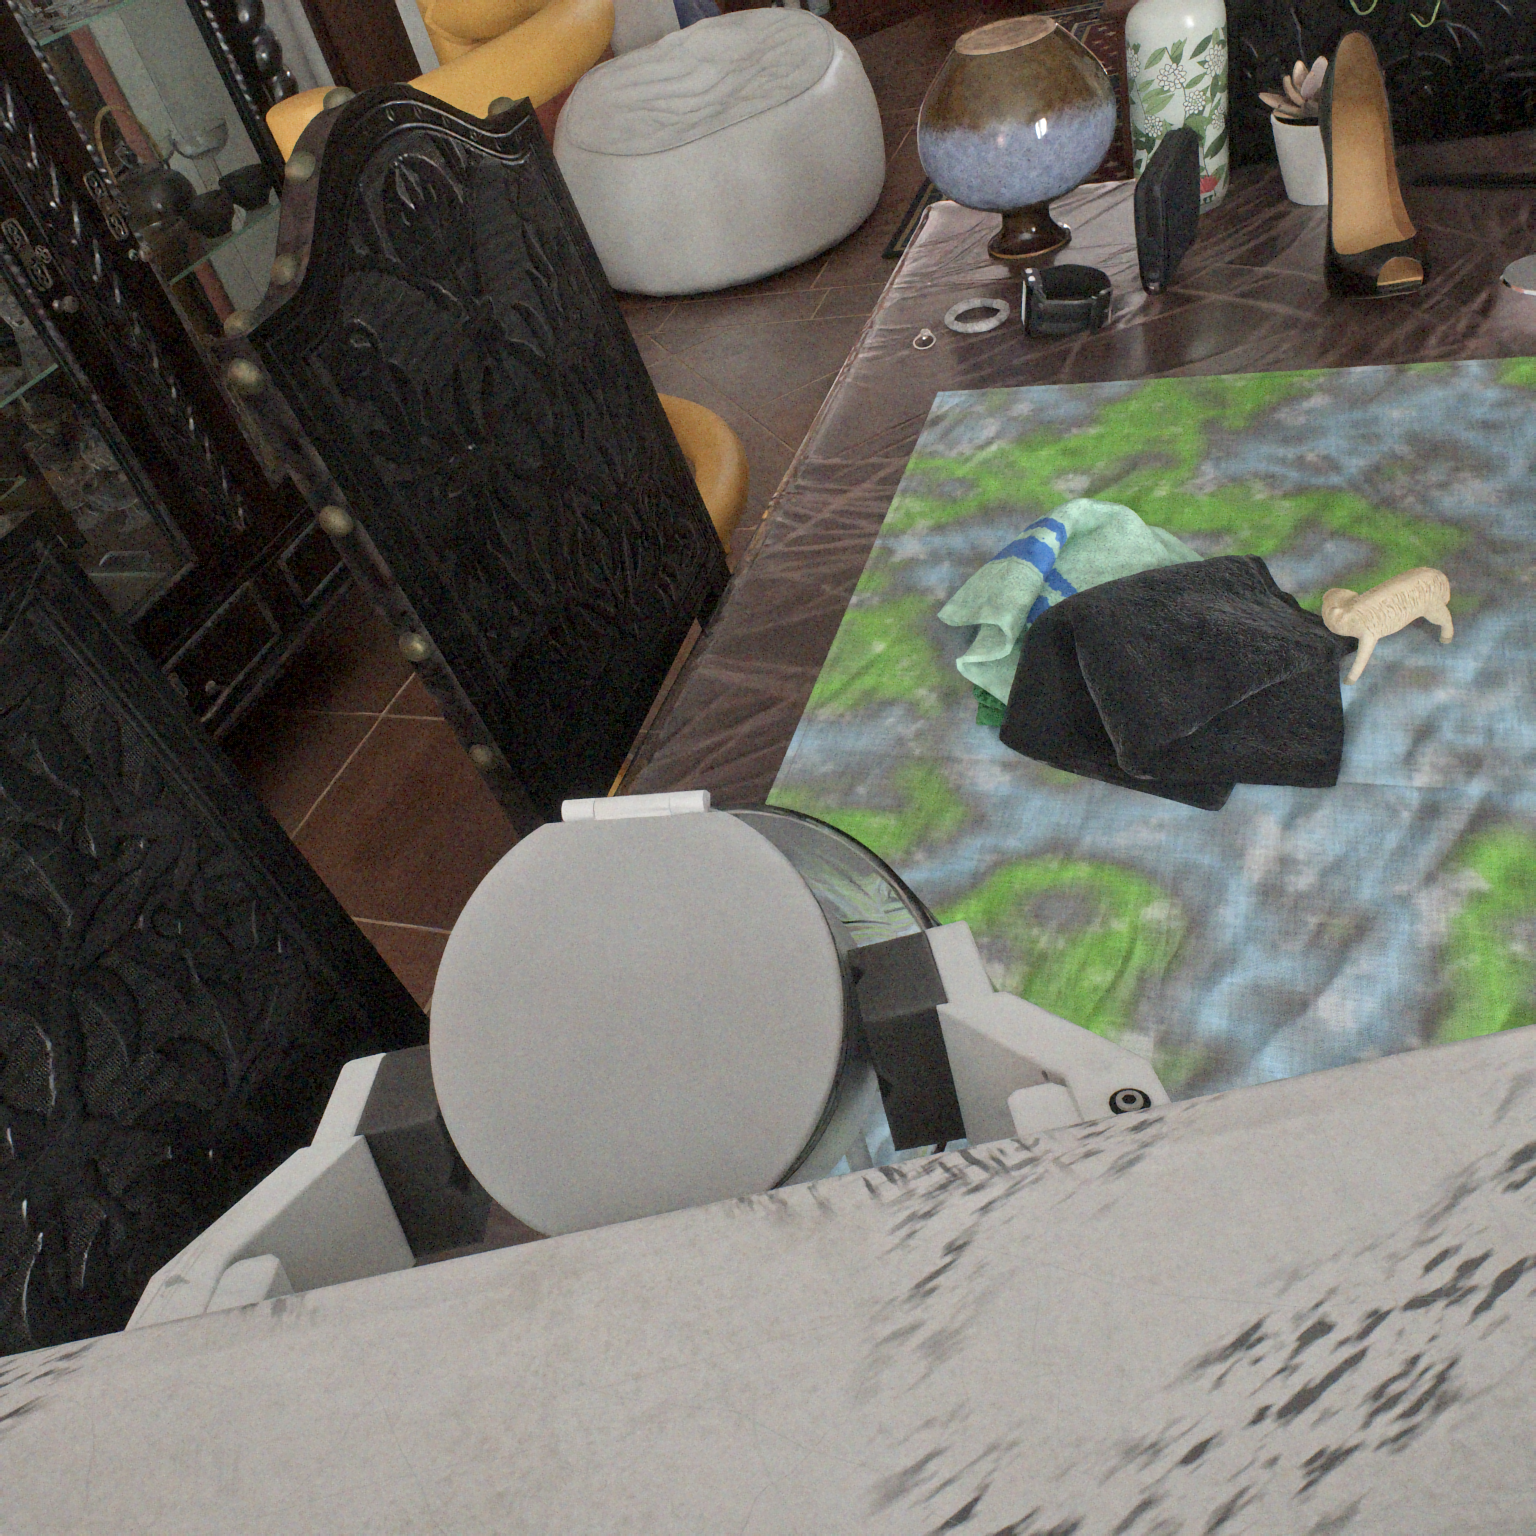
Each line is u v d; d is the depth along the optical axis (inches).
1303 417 36.29
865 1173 4.15
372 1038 33.52
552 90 55.04
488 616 38.96
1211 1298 3.39
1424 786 25.45
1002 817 27.66
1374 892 23.89
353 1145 5.49
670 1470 3.31
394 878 76.44
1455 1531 2.74
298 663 98.09
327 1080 32.03
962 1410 3.27
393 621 36.87
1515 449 32.79
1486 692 26.89
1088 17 174.08
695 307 131.90
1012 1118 4.62
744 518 97.68
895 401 43.20
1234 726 27.15
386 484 35.46
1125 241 48.17
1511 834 24.10
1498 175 44.38
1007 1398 3.27
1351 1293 3.30
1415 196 44.97
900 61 181.70
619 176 127.90
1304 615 28.90
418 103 38.27
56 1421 3.98
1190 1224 3.61
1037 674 28.60
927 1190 3.98
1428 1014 21.80
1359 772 26.13
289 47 163.29
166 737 28.63
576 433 44.07
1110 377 40.80
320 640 99.89
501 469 40.05
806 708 32.10
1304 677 27.60
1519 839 23.97
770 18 137.61
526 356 41.79
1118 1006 23.43
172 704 28.89
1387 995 22.26
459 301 38.91
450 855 76.74
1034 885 26.04
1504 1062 3.89
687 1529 3.16
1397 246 38.59
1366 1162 3.66
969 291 48.30
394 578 35.66
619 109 135.03
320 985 32.05
